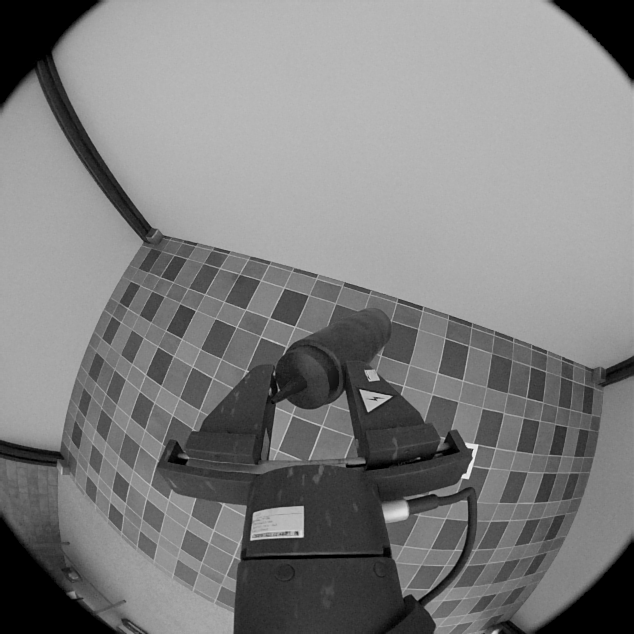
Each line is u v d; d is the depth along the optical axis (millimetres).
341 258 472
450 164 223
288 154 291
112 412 443
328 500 68
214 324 525
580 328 323
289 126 249
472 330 485
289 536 54
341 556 51
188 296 559
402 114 193
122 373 485
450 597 223
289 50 152
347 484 76
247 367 483
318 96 202
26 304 284
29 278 283
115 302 573
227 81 196
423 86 155
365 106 199
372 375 160
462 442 100
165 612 466
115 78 162
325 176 309
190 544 317
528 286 322
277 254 542
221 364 487
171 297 562
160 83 193
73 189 341
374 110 200
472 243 310
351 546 52
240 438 103
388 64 146
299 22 118
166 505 356
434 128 193
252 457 95
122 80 171
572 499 266
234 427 117
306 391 176
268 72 182
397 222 339
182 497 368
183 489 91
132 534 304
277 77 187
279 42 144
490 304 409
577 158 123
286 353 179
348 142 249
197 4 80
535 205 206
